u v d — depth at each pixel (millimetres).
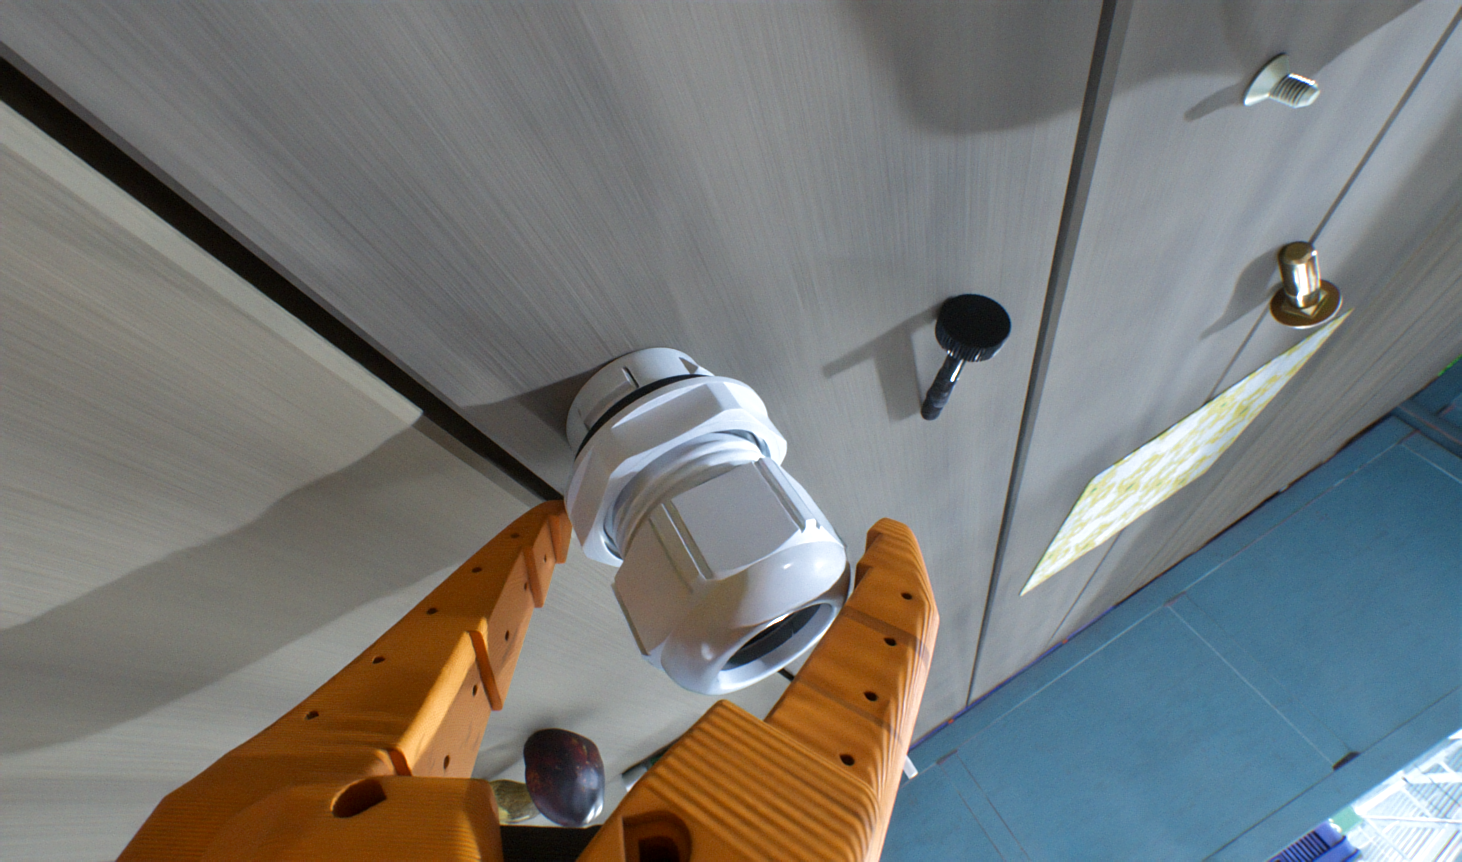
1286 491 1033
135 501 94
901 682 79
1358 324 431
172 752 139
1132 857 899
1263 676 937
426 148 80
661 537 97
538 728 229
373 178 80
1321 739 885
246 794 63
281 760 69
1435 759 9934
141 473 92
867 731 72
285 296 91
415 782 56
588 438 113
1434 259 404
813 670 80
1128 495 453
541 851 57
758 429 113
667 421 105
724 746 58
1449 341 751
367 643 145
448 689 83
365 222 83
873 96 108
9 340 73
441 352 102
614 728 270
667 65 88
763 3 88
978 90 118
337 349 96
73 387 80
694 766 56
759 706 366
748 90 96
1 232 66
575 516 115
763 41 92
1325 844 1623
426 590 142
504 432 121
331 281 86
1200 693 955
